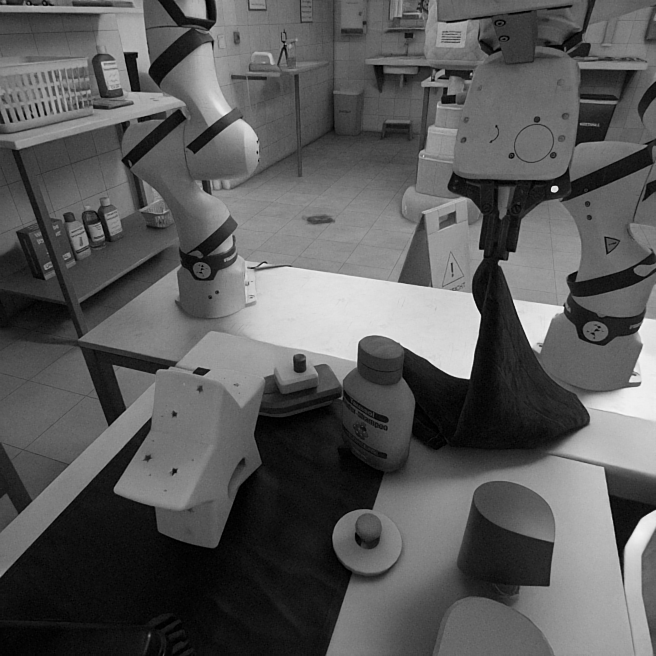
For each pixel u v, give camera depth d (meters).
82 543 0.387
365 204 3.816
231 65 3.851
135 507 0.415
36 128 1.859
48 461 1.623
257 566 0.370
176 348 0.944
